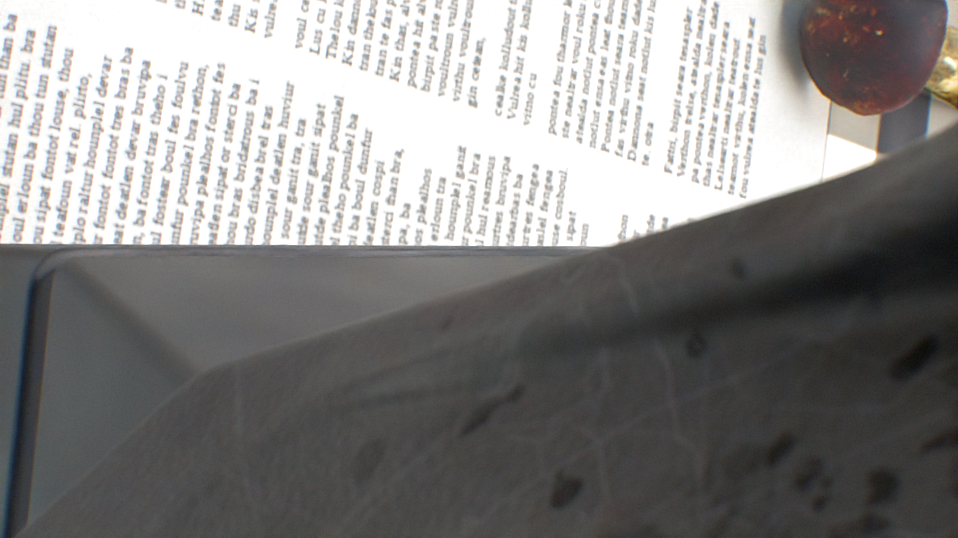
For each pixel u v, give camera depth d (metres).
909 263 0.061
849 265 0.062
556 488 0.068
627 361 0.070
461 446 0.073
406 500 0.074
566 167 0.449
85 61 0.381
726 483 0.063
